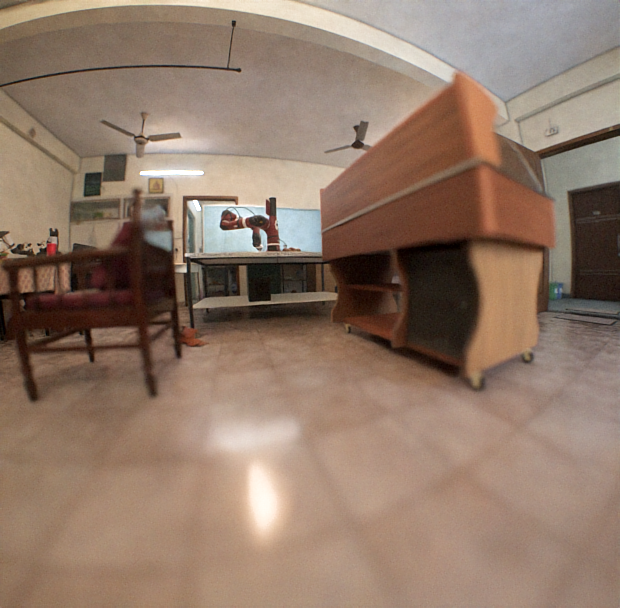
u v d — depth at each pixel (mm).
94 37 1173
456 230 742
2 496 227
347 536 324
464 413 682
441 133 726
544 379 801
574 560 162
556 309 2389
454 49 1679
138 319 785
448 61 1858
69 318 692
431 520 335
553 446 437
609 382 636
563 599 114
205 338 1795
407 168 924
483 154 634
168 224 1260
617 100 1148
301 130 3431
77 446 472
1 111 1248
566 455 392
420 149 837
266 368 1189
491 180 641
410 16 1390
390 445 579
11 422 469
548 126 1955
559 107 1756
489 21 1247
